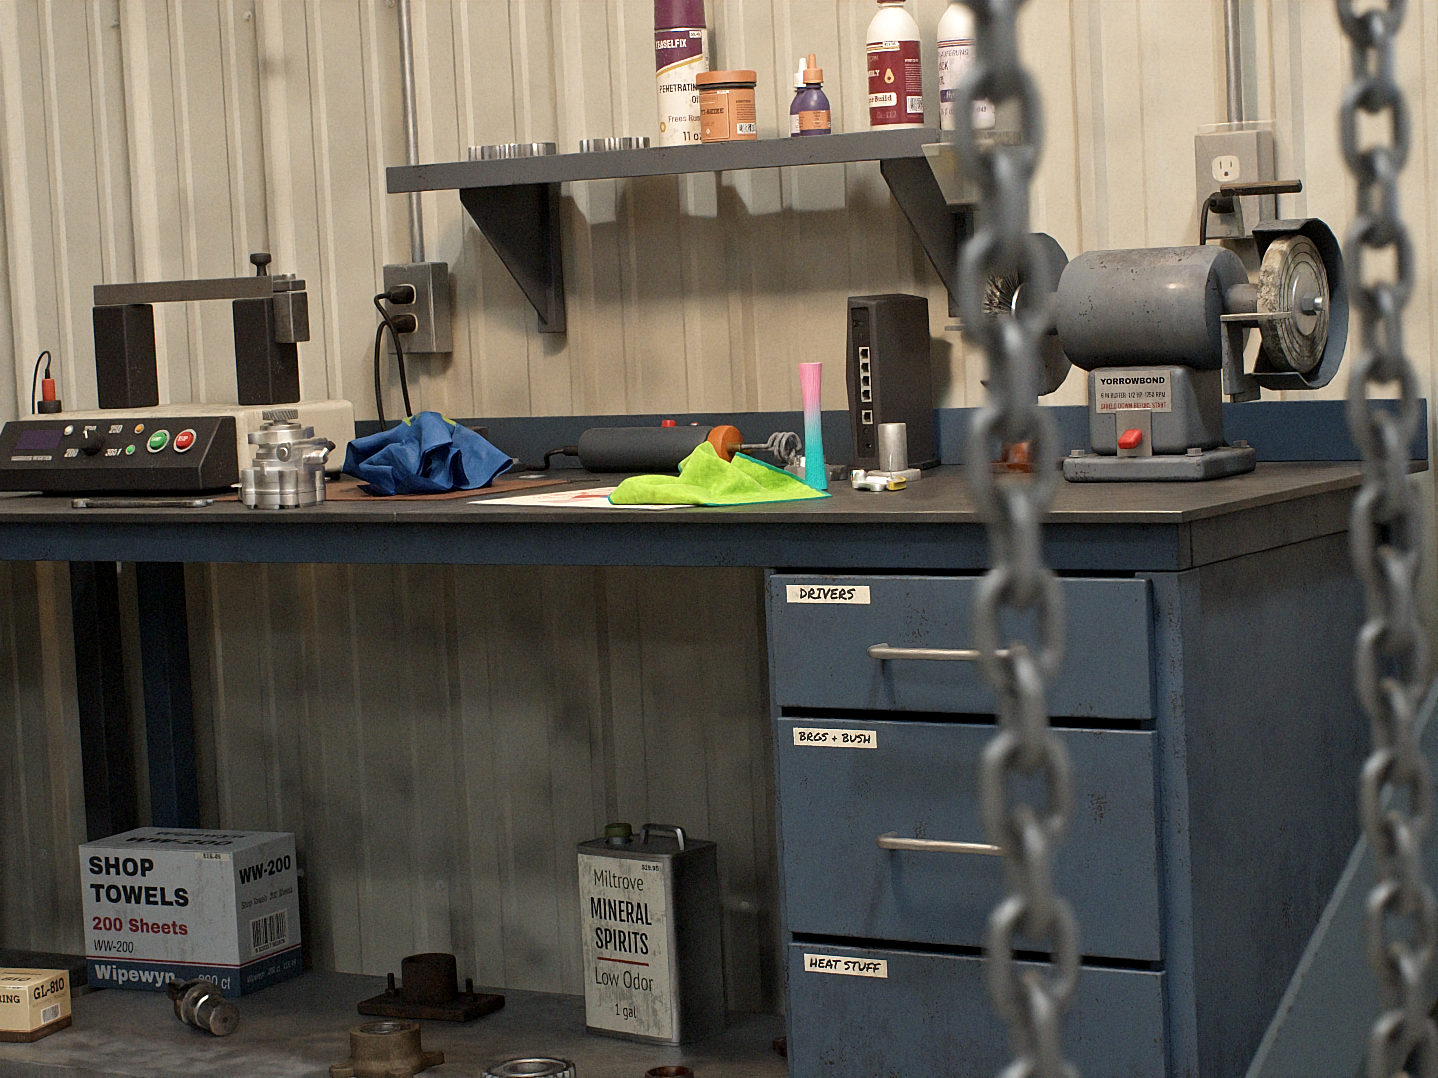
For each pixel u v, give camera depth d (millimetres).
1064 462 3648
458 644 4565
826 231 4183
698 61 4109
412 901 4651
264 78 4634
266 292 4338
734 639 4318
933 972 3406
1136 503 3309
